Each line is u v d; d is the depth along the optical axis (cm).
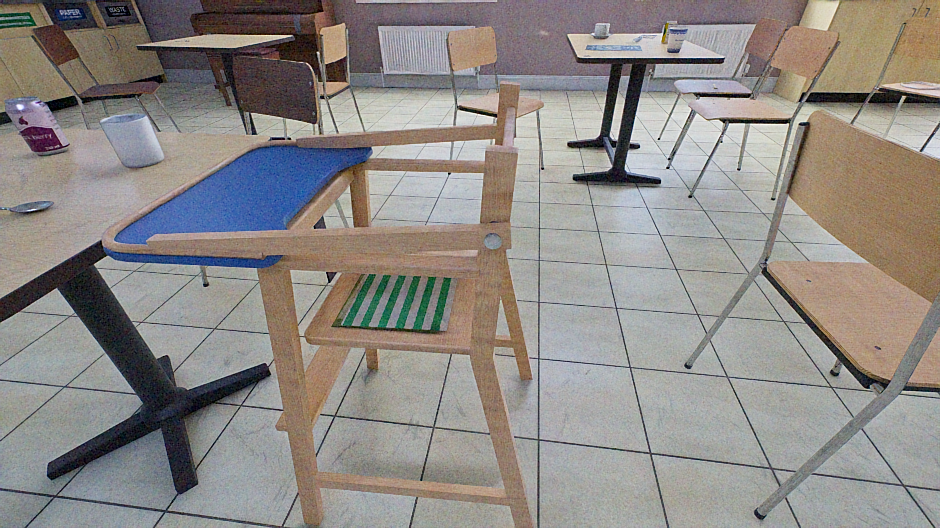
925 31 243.5
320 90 284.2
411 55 475.7
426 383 131.0
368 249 52.6
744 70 441.0
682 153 300.7
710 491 102.8
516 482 81.3
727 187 251.0
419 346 69.5
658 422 118.7
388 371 135.2
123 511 100.8
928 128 338.7
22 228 66.0
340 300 79.5
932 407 122.4
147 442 115.6
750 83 451.8
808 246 195.1
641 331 149.3
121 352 101.9
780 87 439.9
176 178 82.4
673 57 200.6
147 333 151.6
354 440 115.0
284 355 68.8
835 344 83.8
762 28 267.3
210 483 105.9
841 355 82.7
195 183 75.7
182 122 382.2
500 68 478.3
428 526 96.8
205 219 64.6
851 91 401.1
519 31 454.7
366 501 101.6
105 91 284.7
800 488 103.3
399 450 112.4
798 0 408.7
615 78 283.5
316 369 95.6
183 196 71.7
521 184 258.7
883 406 74.8
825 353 139.9
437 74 482.7
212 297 168.5
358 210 97.5
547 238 204.0
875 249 73.1
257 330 152.1
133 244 56.6
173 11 492.8
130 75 486.4
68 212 70.5
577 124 364.9
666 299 164.1
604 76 467.8
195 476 105.1
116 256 57.0
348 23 473.6
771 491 102.7
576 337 147.1
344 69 497.2
